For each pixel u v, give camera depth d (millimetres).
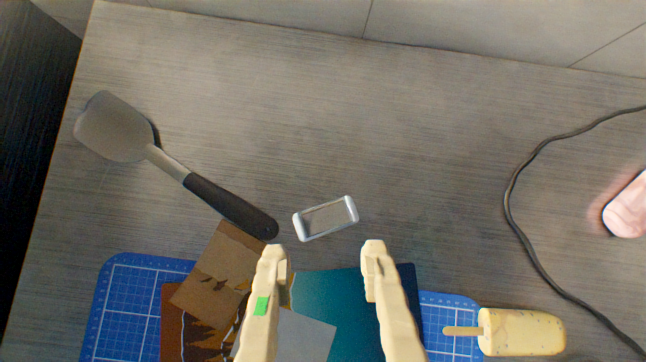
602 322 326
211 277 309
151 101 341
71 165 328
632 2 278
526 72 364
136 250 318
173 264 315
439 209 336
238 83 348
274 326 124
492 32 345
